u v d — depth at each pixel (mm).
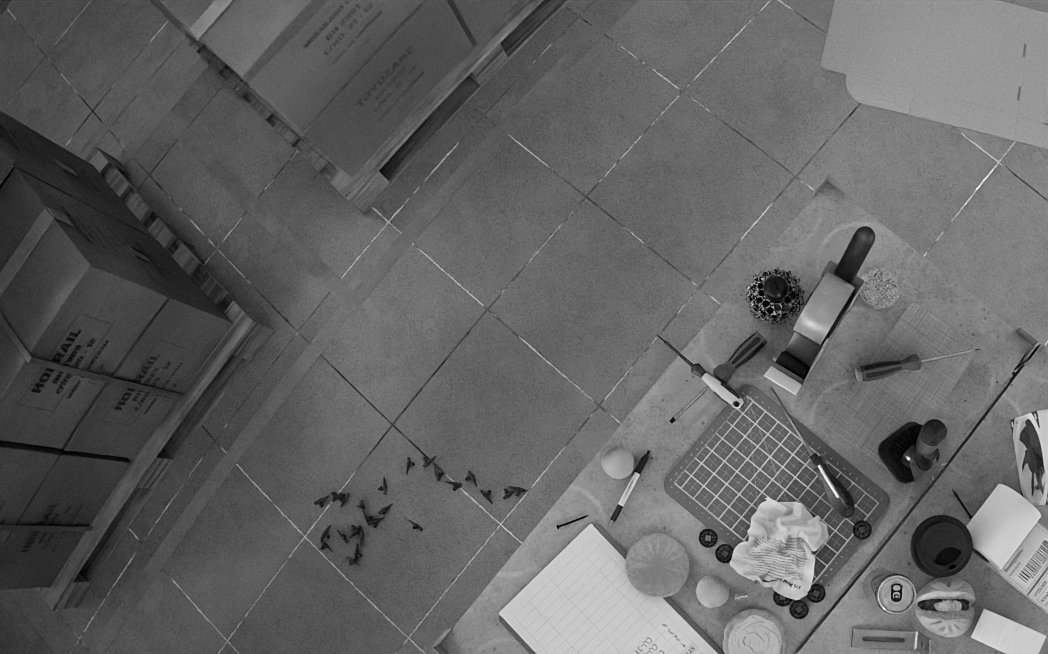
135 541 2407
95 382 1973
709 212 2568
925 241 2559
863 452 1446
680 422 1454
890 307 1484
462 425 2472
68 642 2352
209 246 2550
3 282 1713
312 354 2499
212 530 2417
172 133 2610
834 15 2664
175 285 2189
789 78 2633
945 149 2602
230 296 2411
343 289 2529
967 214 2572
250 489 2437
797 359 1460
